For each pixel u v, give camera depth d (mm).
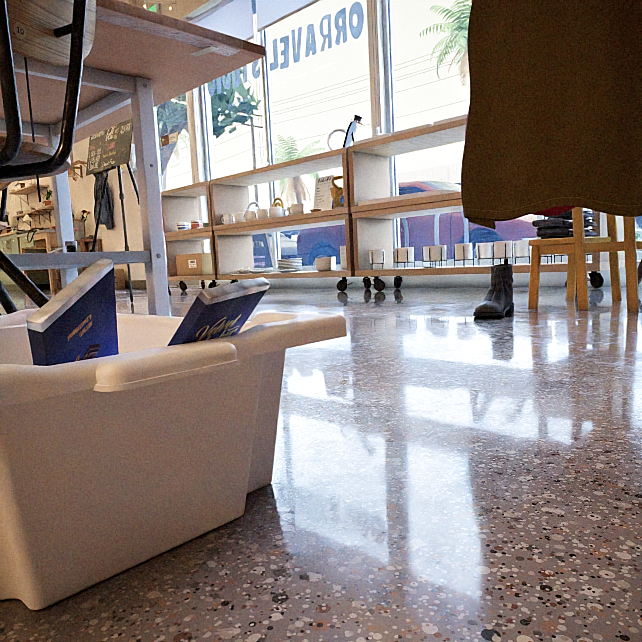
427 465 557
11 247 8089
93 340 378
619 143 1221
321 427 703
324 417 747
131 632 323
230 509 452
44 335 317
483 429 662
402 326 1690
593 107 1239
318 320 467
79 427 348
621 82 1204
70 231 1999
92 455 357
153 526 399
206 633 319
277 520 454
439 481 516
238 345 403
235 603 346
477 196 1451
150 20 1179
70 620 337
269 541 421
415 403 795
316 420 735
